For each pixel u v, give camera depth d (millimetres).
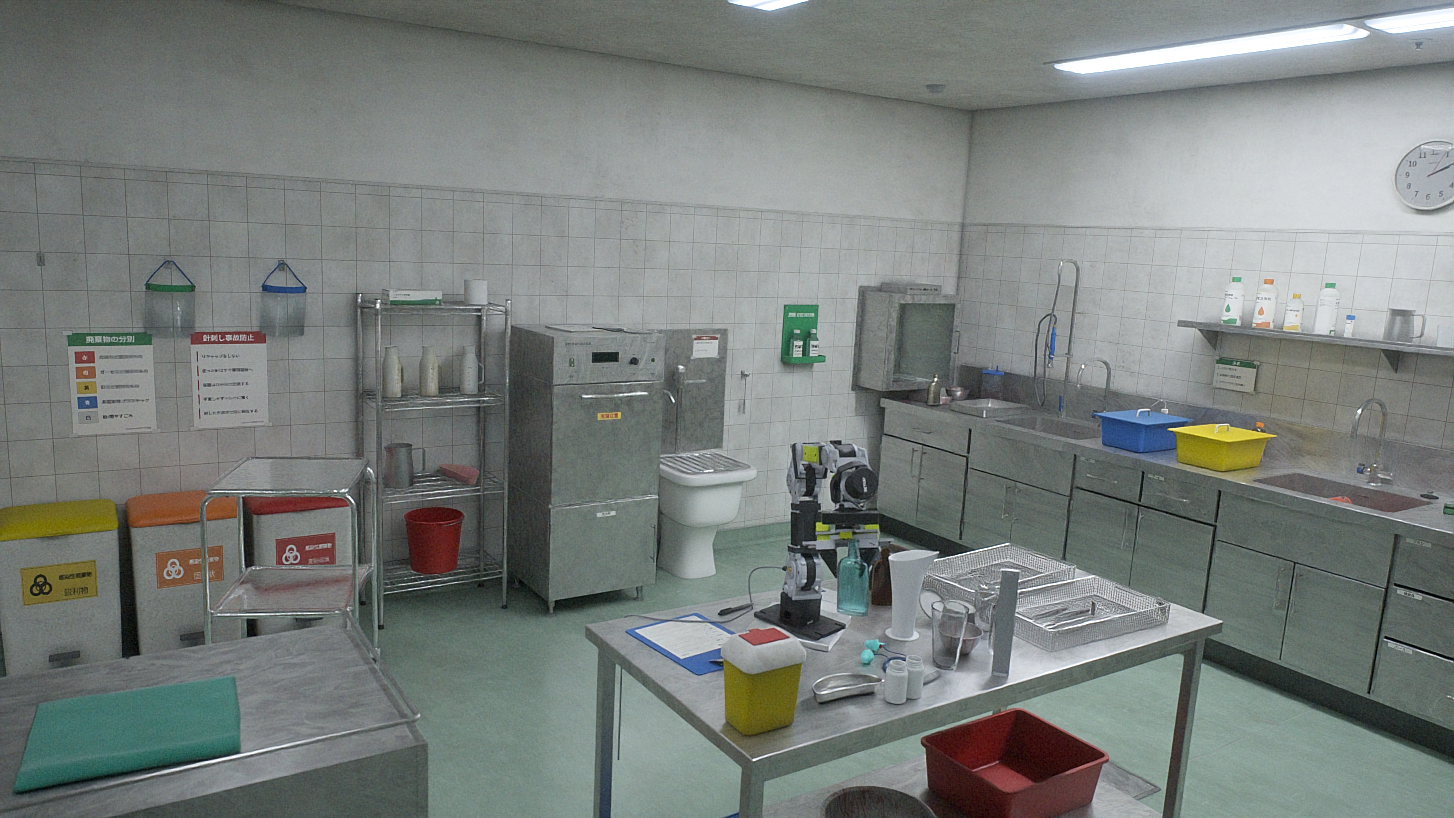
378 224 4582
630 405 4749
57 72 3843
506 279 4957
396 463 4567
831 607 2695
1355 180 4566
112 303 4070
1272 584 4296
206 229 4208
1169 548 4696
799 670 2030
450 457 4958
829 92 5824
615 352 4653
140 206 4065
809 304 6011
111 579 3870
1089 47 4299
